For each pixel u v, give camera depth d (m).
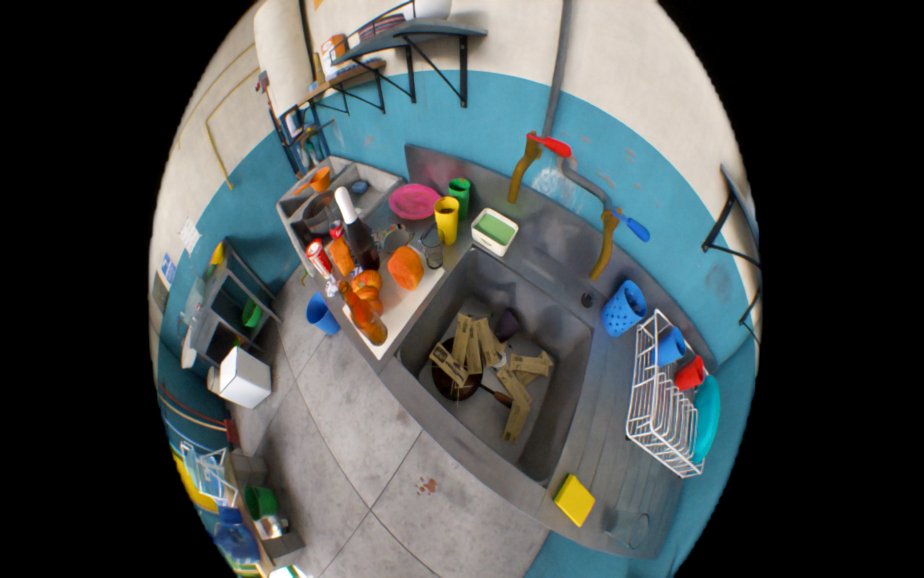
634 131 0.219
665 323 0.356
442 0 0.170
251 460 0.695
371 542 0.739
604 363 0.412
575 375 0.458
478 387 0.610
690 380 0.245
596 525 0.227
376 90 0.576
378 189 1.014
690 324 0.270
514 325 0.648
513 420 0.524
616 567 0.203
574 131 0.325
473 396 0.641
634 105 0.184
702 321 0.234
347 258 0.510
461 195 0.576
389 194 0.800
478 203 0.658
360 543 0.723
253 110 0.639
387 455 1.033
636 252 0.368
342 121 0.841
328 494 0.857
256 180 1.000
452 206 0.570
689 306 0.271
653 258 0.330
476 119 0.469
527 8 0.185
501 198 0.580
